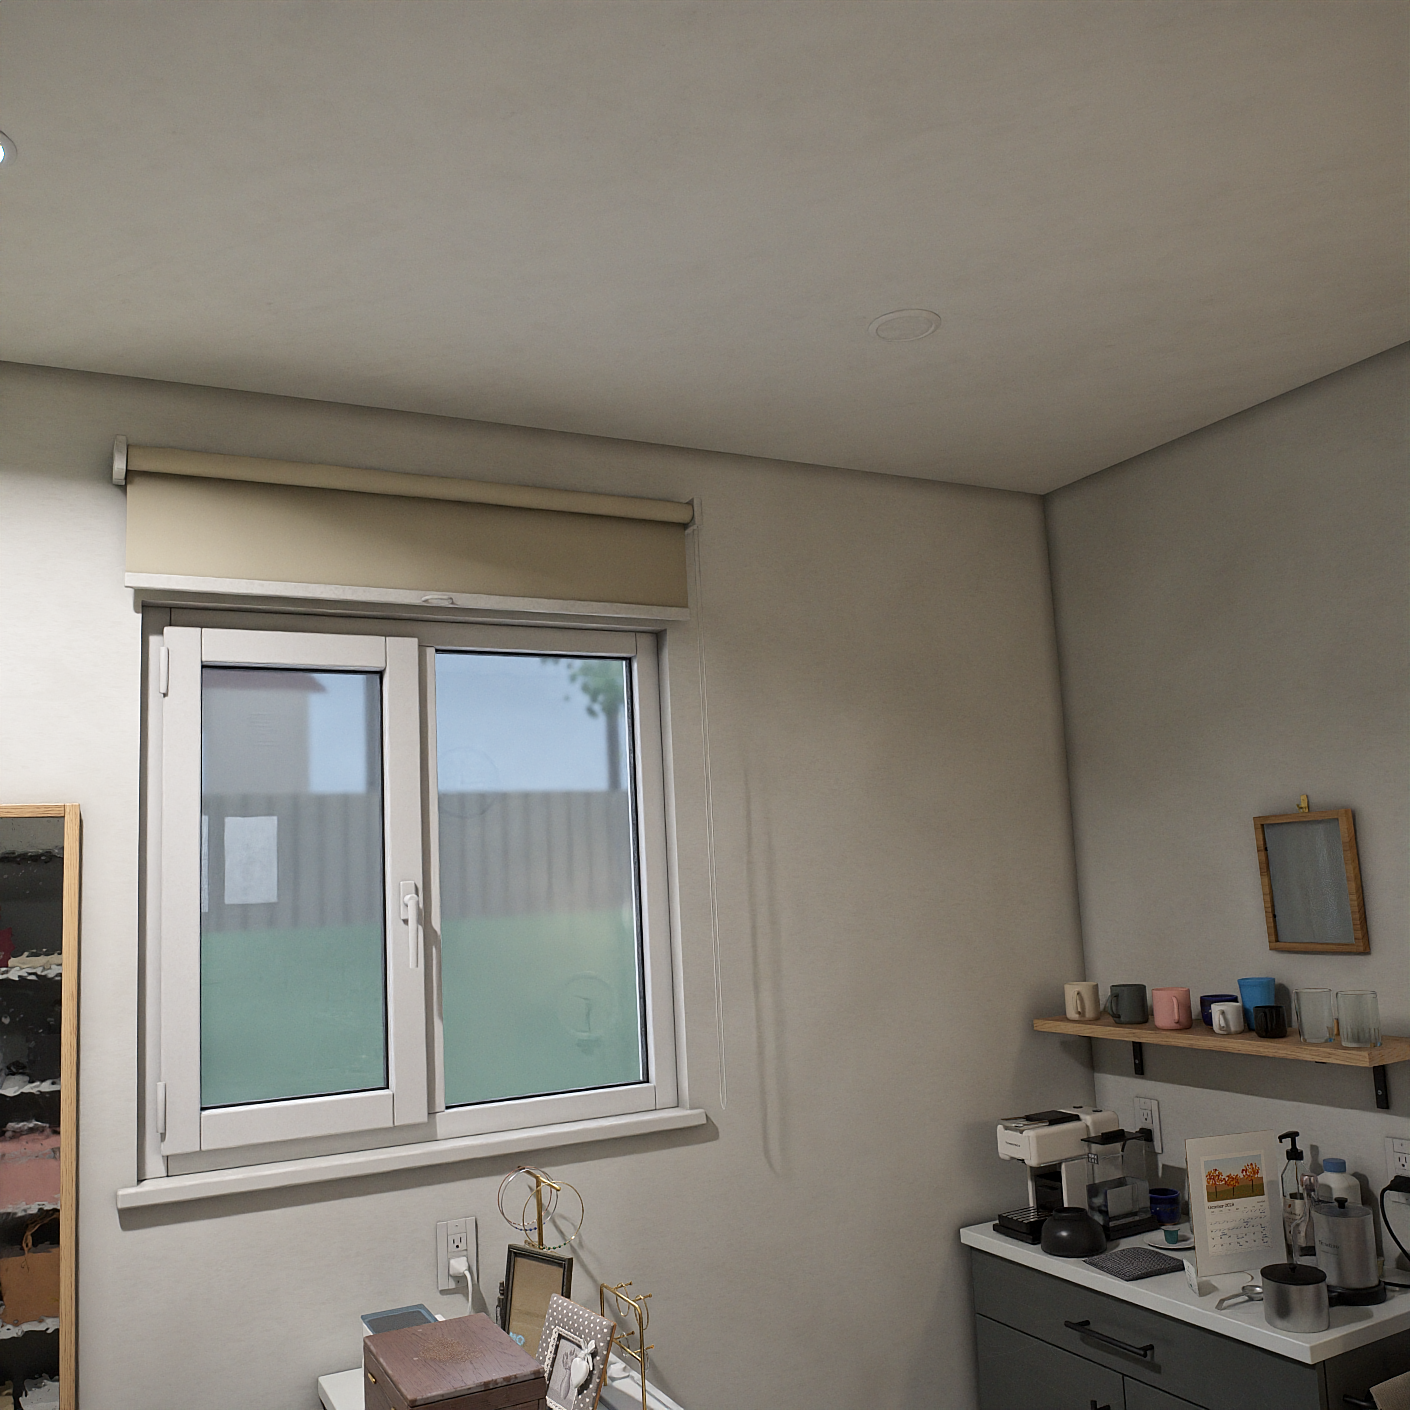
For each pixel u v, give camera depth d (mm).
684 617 2546
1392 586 2303
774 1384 2452
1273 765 2526
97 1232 1953
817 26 1359
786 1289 2494
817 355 2233
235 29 1313
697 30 1357
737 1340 2429
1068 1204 2592
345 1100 2179
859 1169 2612
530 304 1982
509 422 2478
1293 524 2495
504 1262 2243
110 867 2039
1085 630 3002
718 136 1556
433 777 2359
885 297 2019
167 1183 2003
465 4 1297
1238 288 2041
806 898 2648
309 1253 2093
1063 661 3066
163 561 2102
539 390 2327
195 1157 2074
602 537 2495
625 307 2009
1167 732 2772
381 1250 2148
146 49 1335
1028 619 3057
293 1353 2058
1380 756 2318
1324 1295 1996
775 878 2620
